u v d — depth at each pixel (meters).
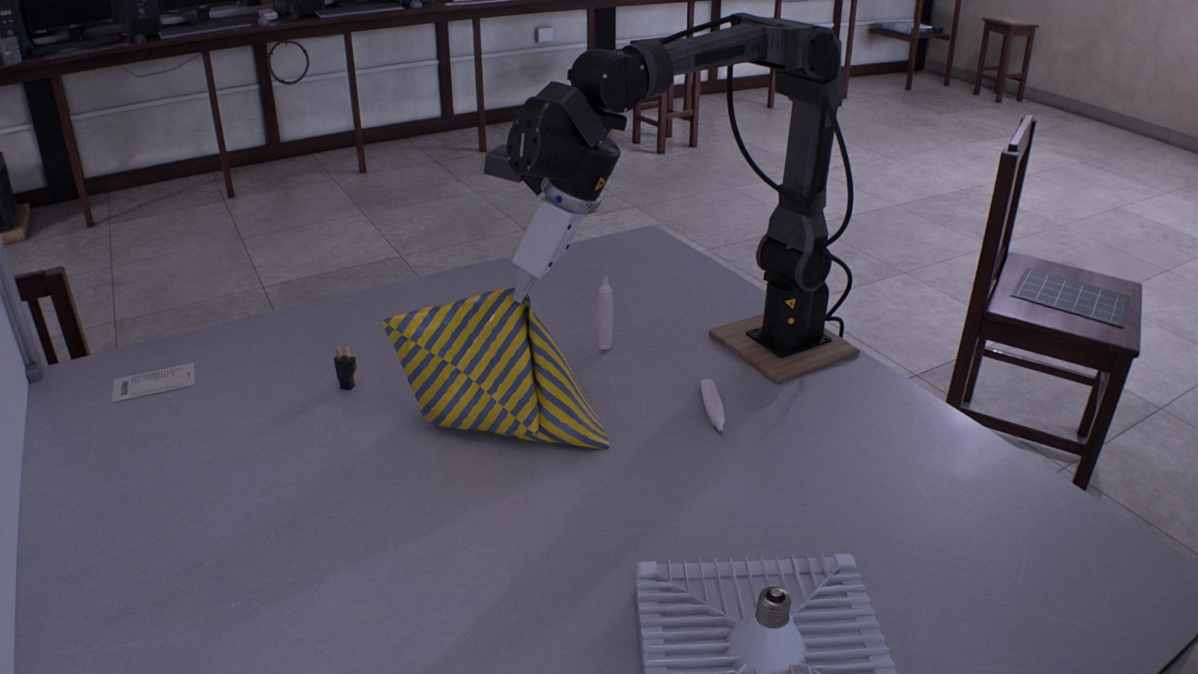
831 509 0.874
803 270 1.069
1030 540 0.822
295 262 3.594
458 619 0.745
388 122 5.170
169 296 3.315
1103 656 0.685
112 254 3.703
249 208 4.188
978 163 4.872
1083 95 5.995
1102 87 5.835
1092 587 0.760
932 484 0.907
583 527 0.854
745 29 0.894
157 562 0.796
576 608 0.758
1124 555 0.795
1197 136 5.278
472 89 5.351
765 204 4.195
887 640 0.718
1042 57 6.218
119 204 4.294
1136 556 0.793
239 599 0.759
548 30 5.387
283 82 4.275
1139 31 5.449
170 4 4.081
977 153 5.054
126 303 3.263
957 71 6.969
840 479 0.918
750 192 4.348
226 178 4.276
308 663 0.697
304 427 1.004
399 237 3.826
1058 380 2.747
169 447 0.964
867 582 0.781
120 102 4.330
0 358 0.950
